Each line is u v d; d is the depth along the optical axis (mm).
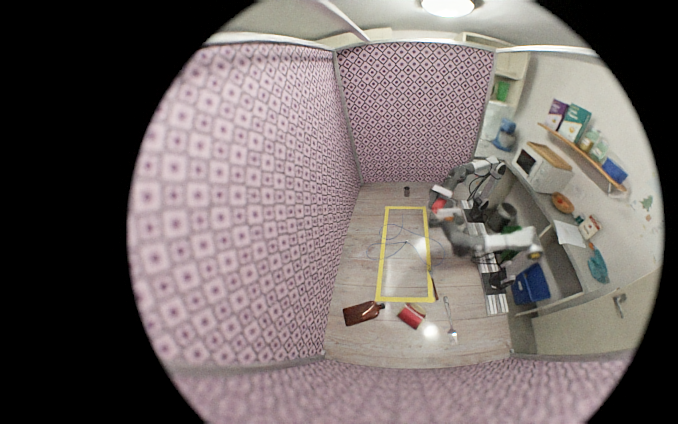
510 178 1609
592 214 688
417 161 1160
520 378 267
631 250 362
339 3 295
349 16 456
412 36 858
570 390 114
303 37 594
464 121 865
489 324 638
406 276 826
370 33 699
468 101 751
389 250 929
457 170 630
